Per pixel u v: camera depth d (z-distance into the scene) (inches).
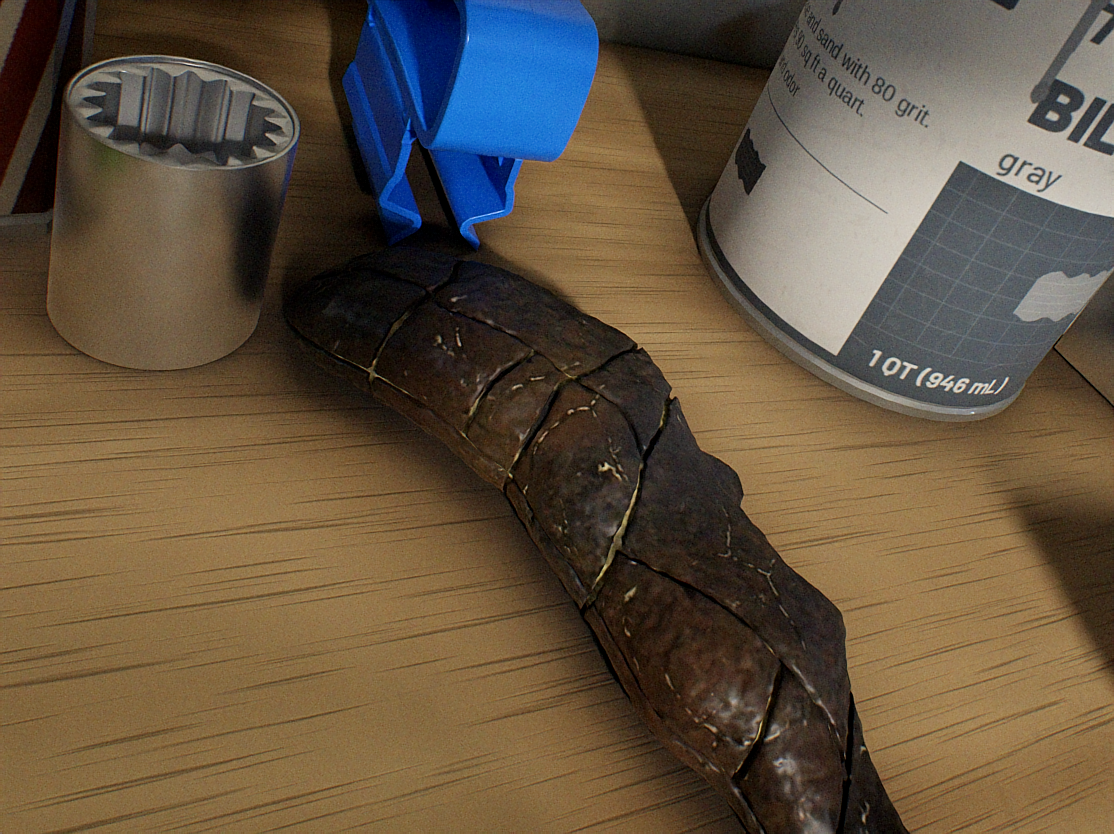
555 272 9.68
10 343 6.64
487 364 6.88
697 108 14.27
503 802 5.46
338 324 7.04
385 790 5.28
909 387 9.85
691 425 8.62
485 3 7.39
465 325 7.02
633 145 12.54
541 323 7.32
